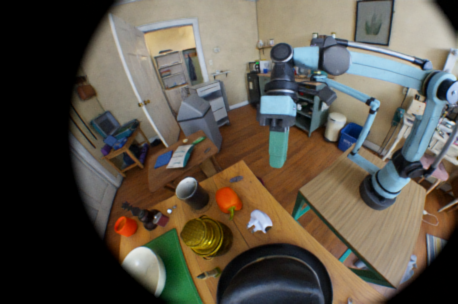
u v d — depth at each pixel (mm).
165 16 1058
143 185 987
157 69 2119
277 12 1630
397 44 723
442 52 418
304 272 137
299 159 1414
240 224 282
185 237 150
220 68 2176
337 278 145
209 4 1372
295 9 1374
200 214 296
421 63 137
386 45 805
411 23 517
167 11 1033
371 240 227
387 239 212
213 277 153
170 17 1118
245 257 203
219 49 1945
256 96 2471
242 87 2726
